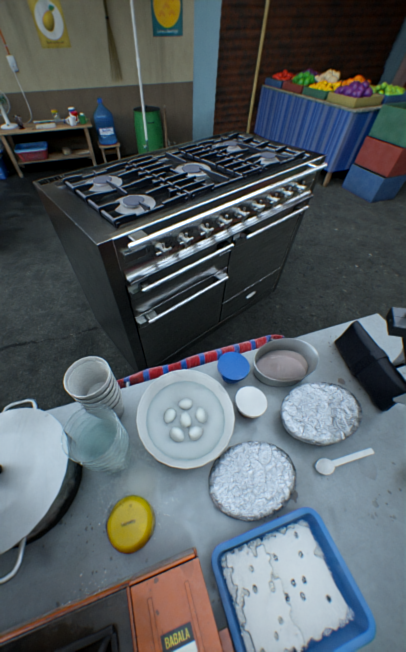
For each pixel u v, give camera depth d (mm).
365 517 383
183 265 1007
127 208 868
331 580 334
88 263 939
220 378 538
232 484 402
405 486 408
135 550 334
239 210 998
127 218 785
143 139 3498
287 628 306
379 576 342
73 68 3076
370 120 2589
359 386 521
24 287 1934
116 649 254
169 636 256
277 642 298
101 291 1014
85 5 2756
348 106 2531
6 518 302
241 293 1519
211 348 1544
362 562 351
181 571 287
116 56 3057
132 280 843
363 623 301
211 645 253
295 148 1237
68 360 1501
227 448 448
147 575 286
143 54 3171
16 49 2834
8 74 2952
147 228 784
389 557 354
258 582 331
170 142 3988
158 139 3539
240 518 374
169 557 357
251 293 1611
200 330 1476
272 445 439
